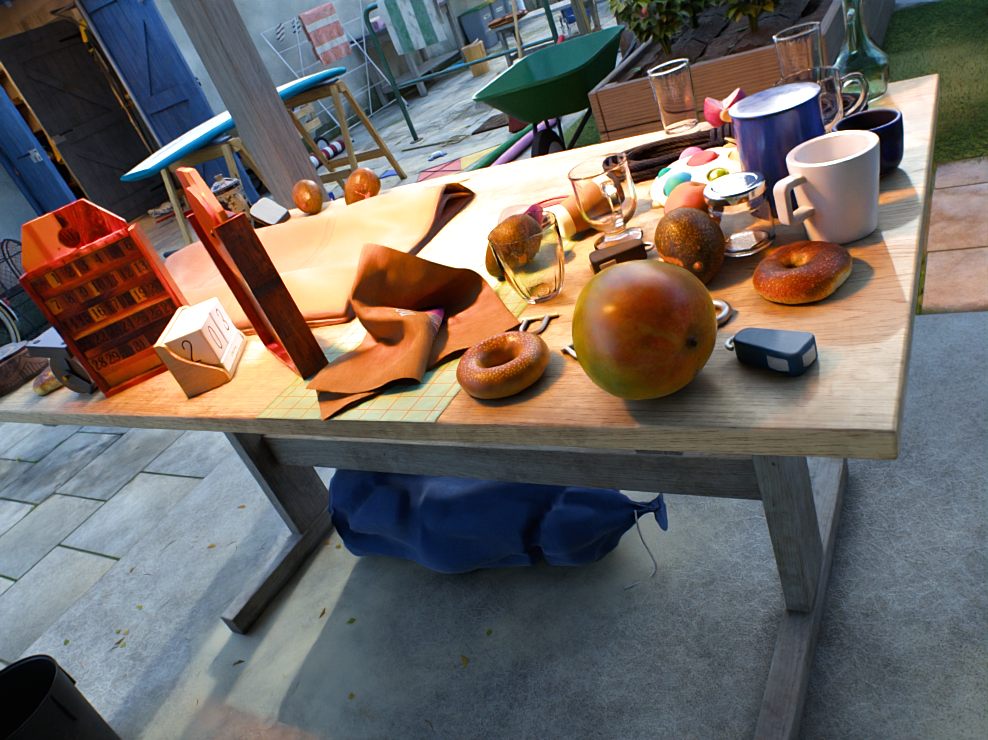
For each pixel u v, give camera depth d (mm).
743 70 2657
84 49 7684
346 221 1442
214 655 1755
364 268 956
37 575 2371
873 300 683
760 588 1377
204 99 5905
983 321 1776
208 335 1066
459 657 1493
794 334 640
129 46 5825
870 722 1110
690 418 634
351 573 1830
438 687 1449
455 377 843
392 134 6842
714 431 615
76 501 2725
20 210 5340
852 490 1492
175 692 1697
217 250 1016
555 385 755
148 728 1631
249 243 901
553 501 1486
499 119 5644
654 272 630
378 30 7911
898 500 1431
